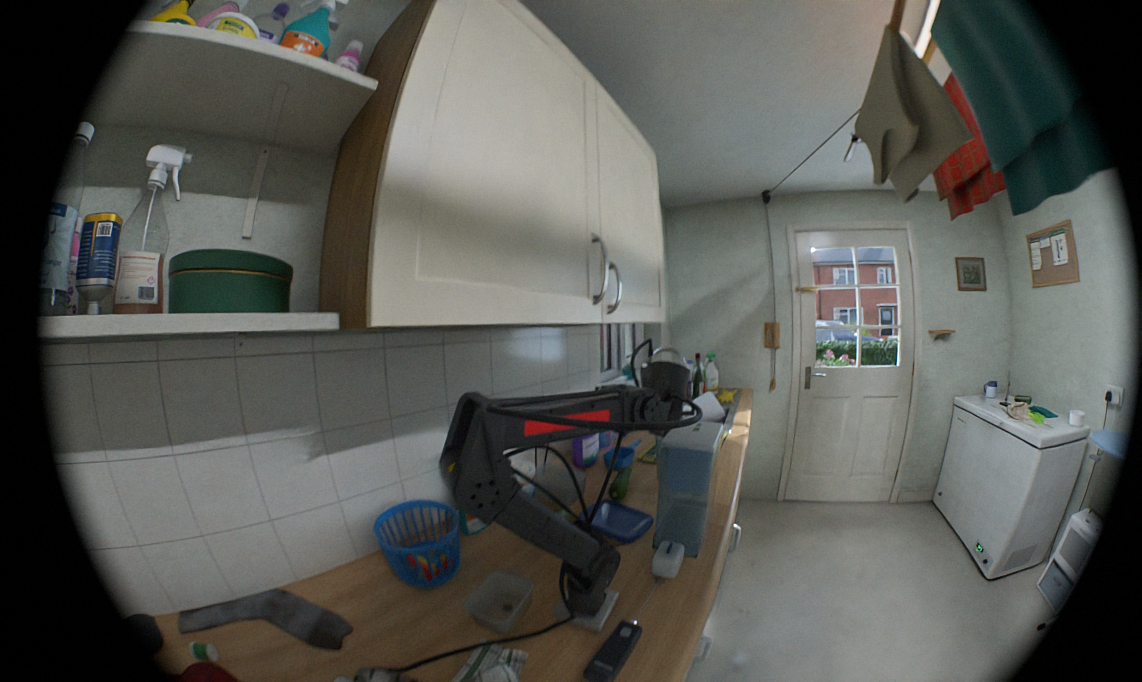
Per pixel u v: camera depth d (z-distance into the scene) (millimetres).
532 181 492
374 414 515
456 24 304
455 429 305
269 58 146
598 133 695
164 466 137
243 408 291
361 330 507
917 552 824
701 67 823
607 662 259
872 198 1489
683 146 1401
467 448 264
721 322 2132
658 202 1102
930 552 761
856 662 432
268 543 269
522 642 307
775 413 1922
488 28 364
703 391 1857
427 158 315
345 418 460
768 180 1676
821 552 1195
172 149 115
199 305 155
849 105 808
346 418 462
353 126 380
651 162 1071
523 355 914
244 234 290
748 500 1952
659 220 1099
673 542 506
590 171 656
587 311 637
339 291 338
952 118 244
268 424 328
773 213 1897
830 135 1059
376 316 272
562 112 566
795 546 1322
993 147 180
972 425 890
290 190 358
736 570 1257
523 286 478
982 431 779
